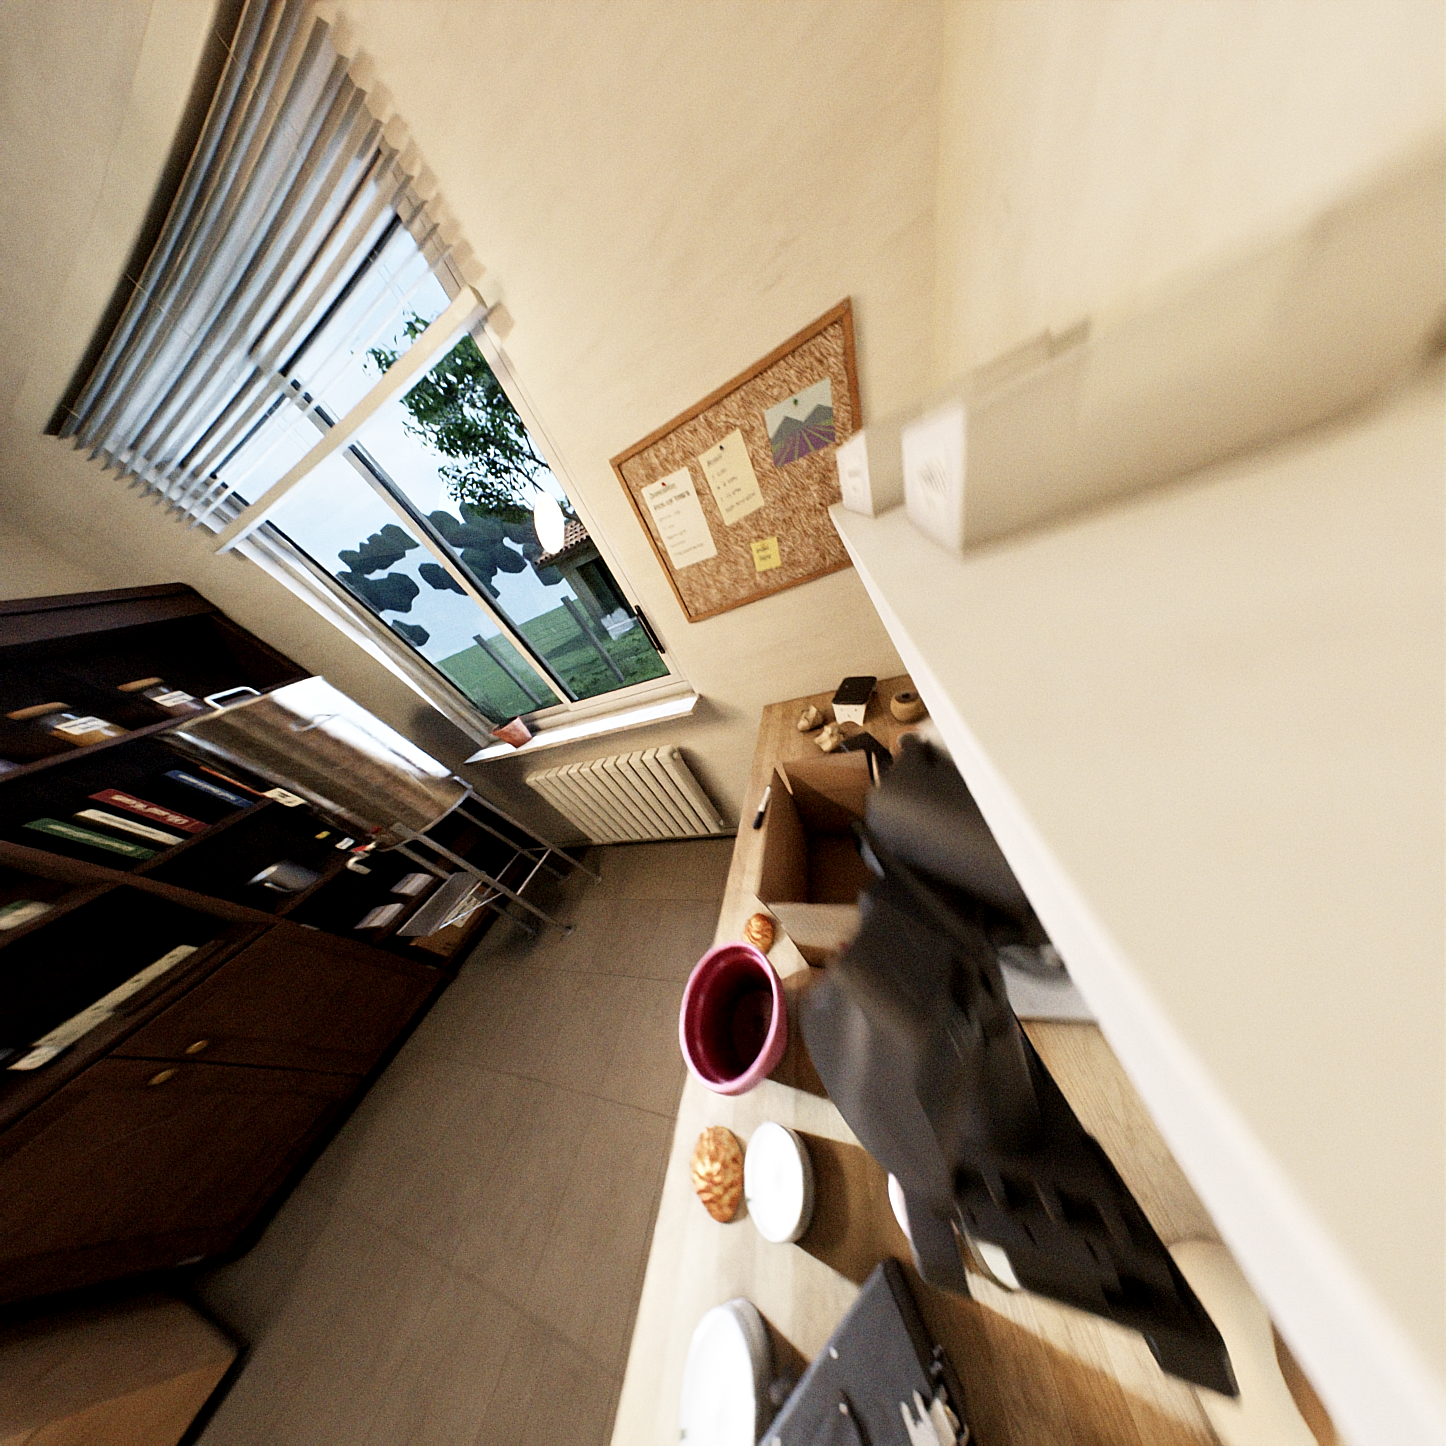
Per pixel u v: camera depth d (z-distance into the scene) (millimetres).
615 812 1751
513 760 1787
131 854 1239
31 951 1218
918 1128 110
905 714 844
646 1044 1252
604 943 1646
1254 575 95
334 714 1161
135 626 1278
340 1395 980
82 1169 1092
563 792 1702
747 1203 379
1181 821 56
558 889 2069
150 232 735
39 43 666
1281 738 61
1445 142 110
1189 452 147
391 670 1489
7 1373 995
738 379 699
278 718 1063
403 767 1284
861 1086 126
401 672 1517
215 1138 1242
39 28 658
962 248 500
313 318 764
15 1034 1192
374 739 1234
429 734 1757
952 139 496
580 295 681
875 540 308
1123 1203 144
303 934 1429
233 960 1299
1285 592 87
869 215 574
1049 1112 170
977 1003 158
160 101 631
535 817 2174
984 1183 156
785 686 1176
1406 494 99
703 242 616
